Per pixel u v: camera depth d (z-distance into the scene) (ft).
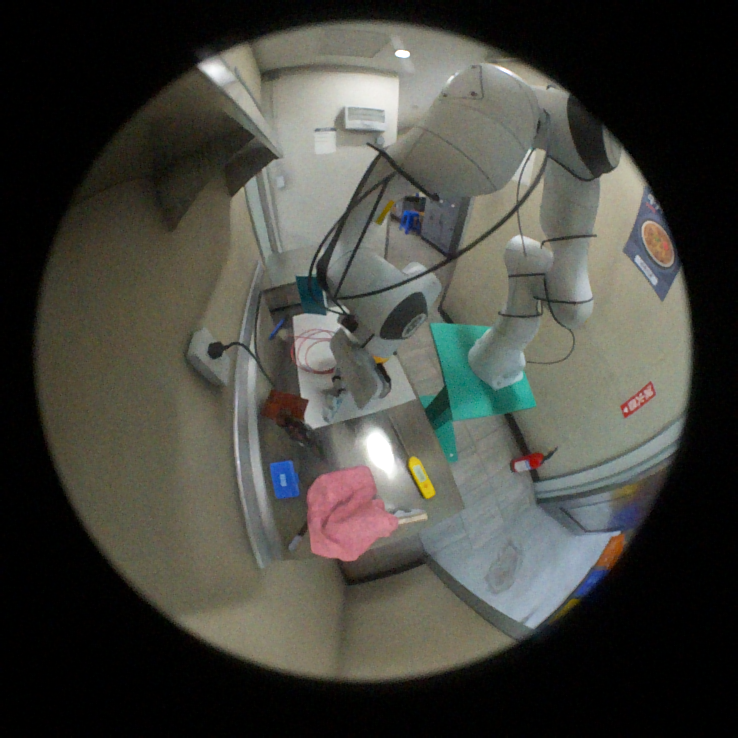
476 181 0.343
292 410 1.509
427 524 0.980
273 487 1.133
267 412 1.483
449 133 0.242
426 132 0.279
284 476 1.160
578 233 0.398
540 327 2.671
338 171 4.350
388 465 1.286
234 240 1.832
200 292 1.117
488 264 3.586
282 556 0.776
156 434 0.477
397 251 9.122
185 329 0.904
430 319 6.006
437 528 2.559
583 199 0.242
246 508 0.864
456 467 3.349
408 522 0.822
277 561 0.822
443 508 1.047
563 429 2.180
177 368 0.774
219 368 1.130
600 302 1.255
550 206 0.455
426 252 9.288
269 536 0.872
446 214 7.600
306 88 1.494
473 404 1.476
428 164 0.359
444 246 8.761
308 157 3.689
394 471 1.256
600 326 1.340
